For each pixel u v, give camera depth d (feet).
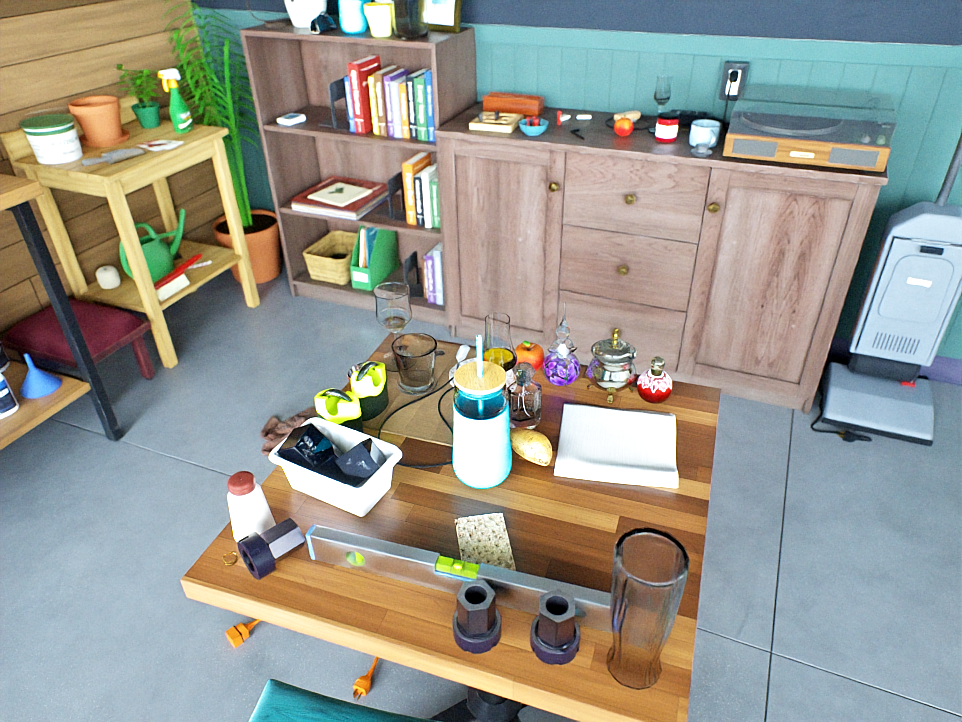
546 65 8.445
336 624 3.073
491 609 2.886
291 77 9.504
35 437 7.986
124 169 7.769
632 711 2.732
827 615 5.903
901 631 5.775
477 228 8.472
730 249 7.396
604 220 7.749
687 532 3.470
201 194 10.803
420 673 5.522
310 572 3.307
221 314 10.207
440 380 4.543
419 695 5.374
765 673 5.483
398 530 3.511
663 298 7.965
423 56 8.928
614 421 4.165
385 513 3.608
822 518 6.786
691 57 7.788
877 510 6.863
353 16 8.087
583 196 7.698
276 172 9.611
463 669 2.912
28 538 6.751
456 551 3.394
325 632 3.117
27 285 8.543
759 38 7.428
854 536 6.598
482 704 4.957
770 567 6.315
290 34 8.319
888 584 6.153
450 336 9.611
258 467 7.505
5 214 8.130
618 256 7.910
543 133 7.774
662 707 2.744
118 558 6.526
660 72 7.993
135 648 5.756
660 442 4.000
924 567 6.299
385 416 4.244
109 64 8.948
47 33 8.160
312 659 5.639
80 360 7.272
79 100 8.471
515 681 2.841
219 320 10.066
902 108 7.282
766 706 5.276
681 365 8.331
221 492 7.206
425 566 3.139
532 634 2.920
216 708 5.324
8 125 7.965
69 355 7.857
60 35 8.303
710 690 5.374
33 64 8.084
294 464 3.548
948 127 7.217
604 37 8.003
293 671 5.557
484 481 3.642
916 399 7.782
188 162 8.684
